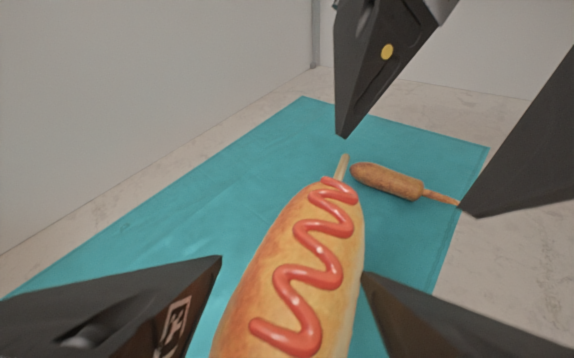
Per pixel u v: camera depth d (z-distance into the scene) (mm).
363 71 91
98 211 445
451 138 448
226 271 320
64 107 377
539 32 432
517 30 449
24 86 334
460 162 400
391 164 421
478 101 524
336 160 450
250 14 550
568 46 419
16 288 349
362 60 88
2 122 334
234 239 355
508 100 511
